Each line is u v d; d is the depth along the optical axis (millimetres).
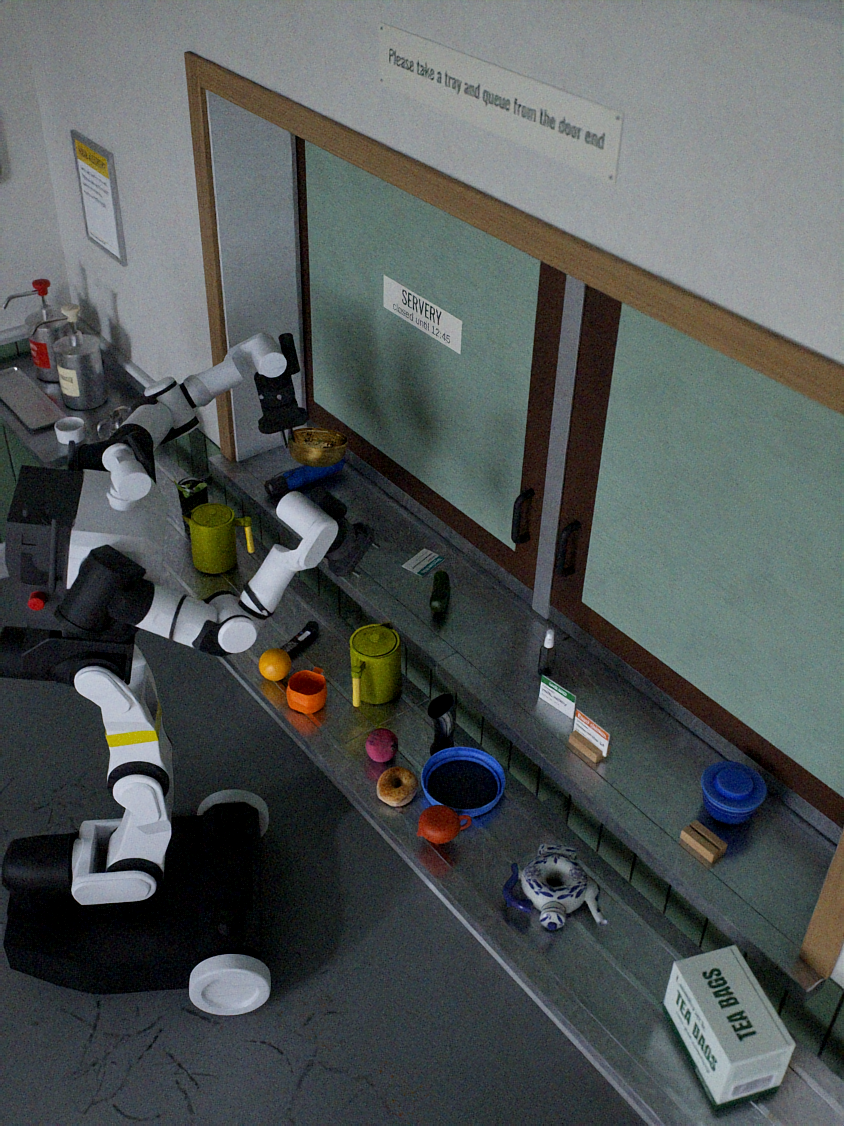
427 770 2655
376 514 3252
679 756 2576
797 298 1694
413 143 2265
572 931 2354
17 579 2405
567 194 1986
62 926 3074
